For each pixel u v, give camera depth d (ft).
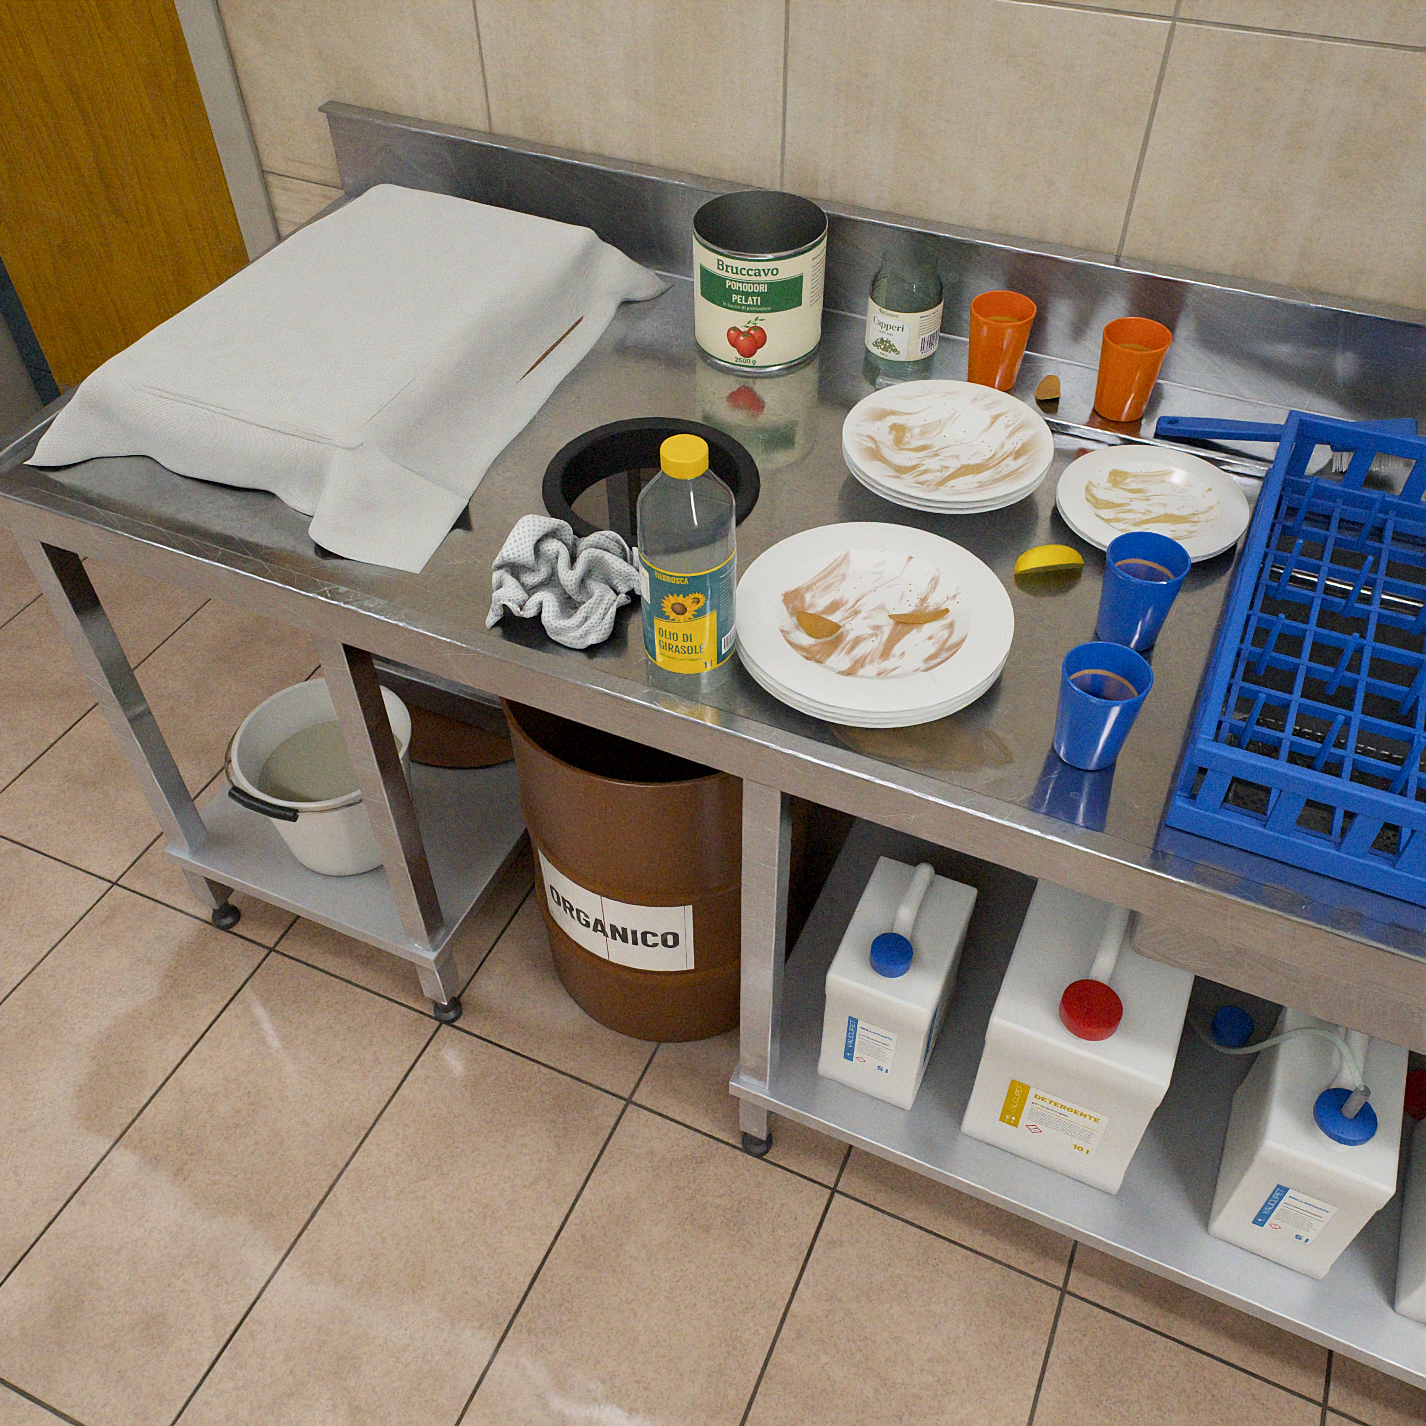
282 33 5.835
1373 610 4.127
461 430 4.826
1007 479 4.451
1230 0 4.246
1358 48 4.191
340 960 6.711
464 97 5.657
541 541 4.280
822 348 5.319
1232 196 4.628
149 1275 5.659
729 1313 5.513
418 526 4.531
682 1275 5.620
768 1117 5.700
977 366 5.024
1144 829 3.622
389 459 4.463
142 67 6.686
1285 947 3.455
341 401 4.533
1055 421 4.879
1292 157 4.470
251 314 4.932
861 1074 5.375
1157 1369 5.357
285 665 8.185
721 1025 6.305
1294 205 4.565
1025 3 4.498
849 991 4.978
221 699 7.989
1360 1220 4.583
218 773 7.594
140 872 7.109
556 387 5.149
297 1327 5.503
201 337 4.824
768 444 4.875
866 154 5.073
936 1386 5.317
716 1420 5.241
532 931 6.815
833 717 3.803
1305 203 4.547
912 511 4.592
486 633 4.138
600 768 6.626
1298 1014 4.836
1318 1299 4.904
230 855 6.355
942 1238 5.723
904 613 4.103
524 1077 6.253
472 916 6.178
